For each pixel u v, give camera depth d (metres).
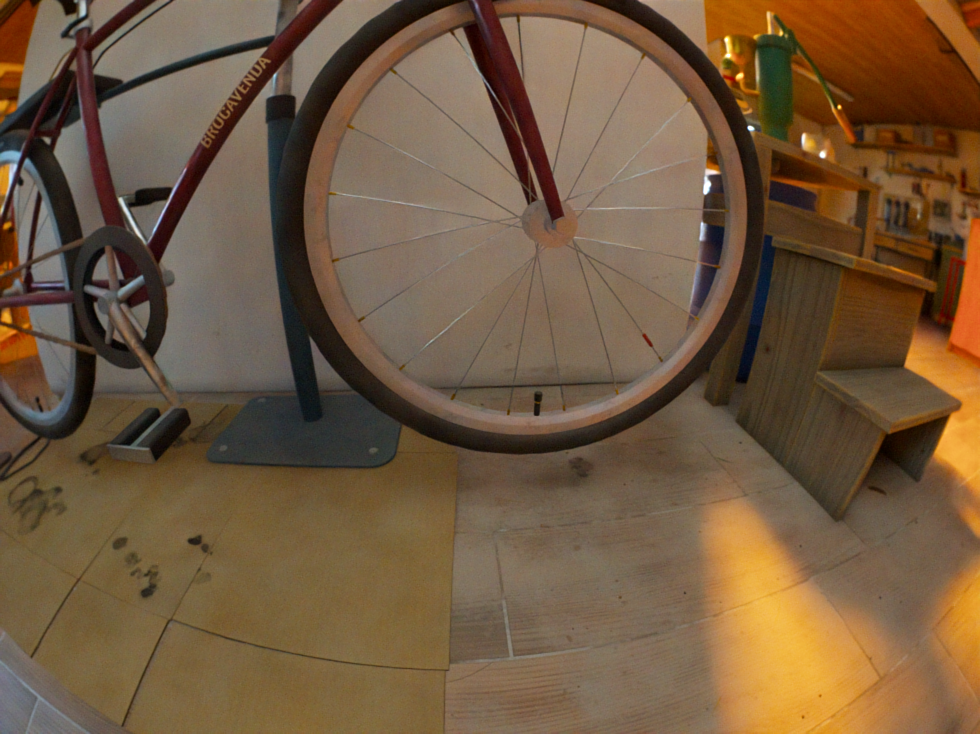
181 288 0.748
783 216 0.691
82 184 0.574
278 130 0.527
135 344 0.341
